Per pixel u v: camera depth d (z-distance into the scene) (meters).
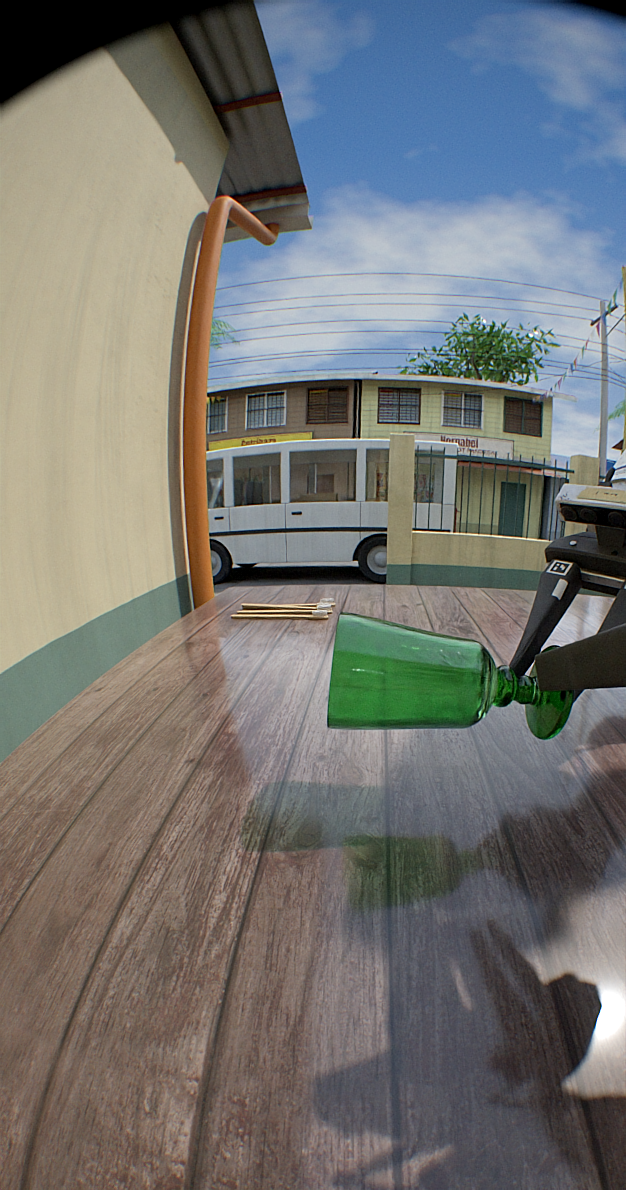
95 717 0.368
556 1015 0.139
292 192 0.838
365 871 0.228
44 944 0.136
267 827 0.257
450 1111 0.100
